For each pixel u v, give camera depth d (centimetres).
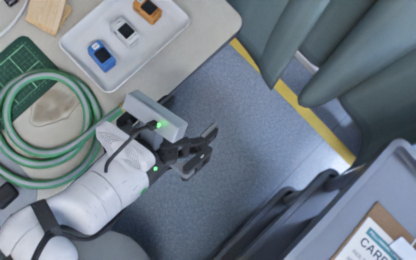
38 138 109.1
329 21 130.9
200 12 113.8
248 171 182.3
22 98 110.3
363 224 91.3
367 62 105.5
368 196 92.6
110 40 112.5
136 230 179.0
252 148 183.8
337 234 91.5
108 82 110.8
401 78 118.0
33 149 106.8
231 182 181.7
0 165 106.6
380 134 140.2
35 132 109.3
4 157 108.2
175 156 76.3
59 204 68.8
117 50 112.0
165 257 177.4
